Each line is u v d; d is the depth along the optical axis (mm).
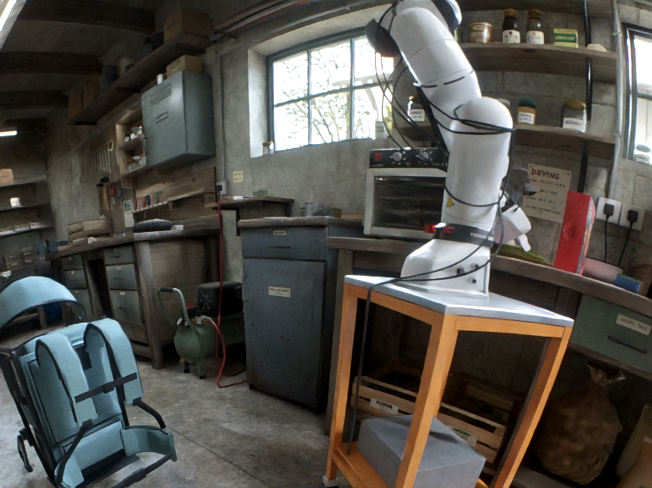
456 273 556
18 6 691
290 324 1507
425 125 884
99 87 1780
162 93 1466
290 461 1376
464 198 500
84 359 1023
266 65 1318
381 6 730
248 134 1546
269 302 1525
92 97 1820
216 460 1393
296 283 1375
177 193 2110
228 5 1042
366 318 669
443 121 460
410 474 691
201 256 2149
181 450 1459
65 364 810
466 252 548
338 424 1000
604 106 518
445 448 849
